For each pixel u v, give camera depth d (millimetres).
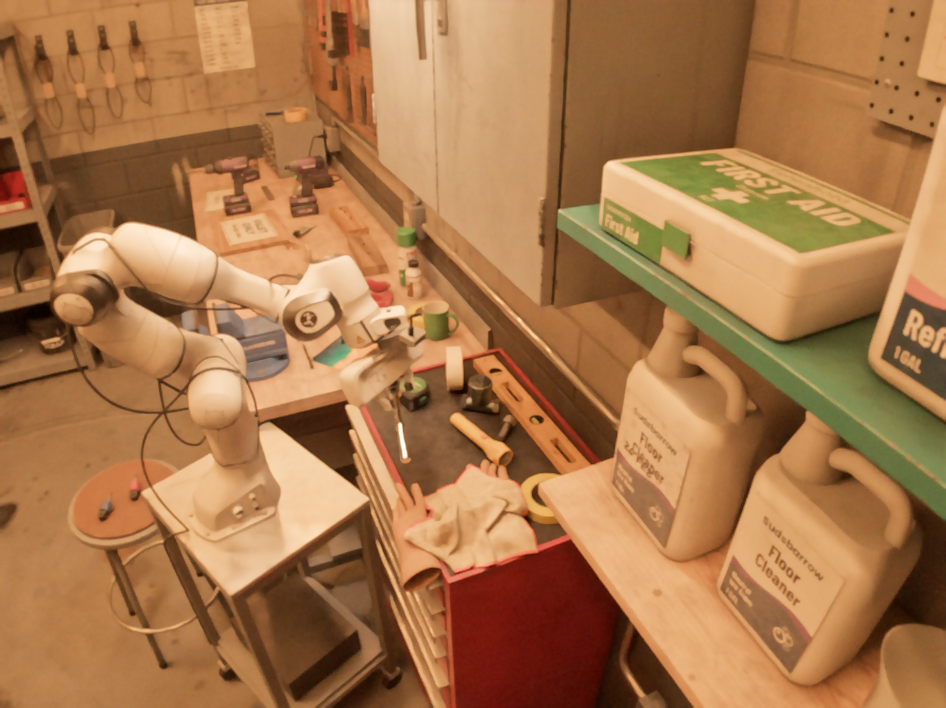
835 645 608
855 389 431
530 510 1282
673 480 768
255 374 1758
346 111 2810
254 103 3465
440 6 914
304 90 3543
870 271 482
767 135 795
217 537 1351
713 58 765
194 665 1959
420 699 1895
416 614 1421
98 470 2719
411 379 1328
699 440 713
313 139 3141
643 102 758
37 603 2112
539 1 674
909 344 407
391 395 1304
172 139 3372
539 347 1536
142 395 3194
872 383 437
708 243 522
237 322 1725
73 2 2805
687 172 607
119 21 2947
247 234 2592
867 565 547
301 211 2785
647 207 584
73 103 3049
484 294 1849
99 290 1007
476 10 818
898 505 542
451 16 894
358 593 2229
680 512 774
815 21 675
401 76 1159
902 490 547
